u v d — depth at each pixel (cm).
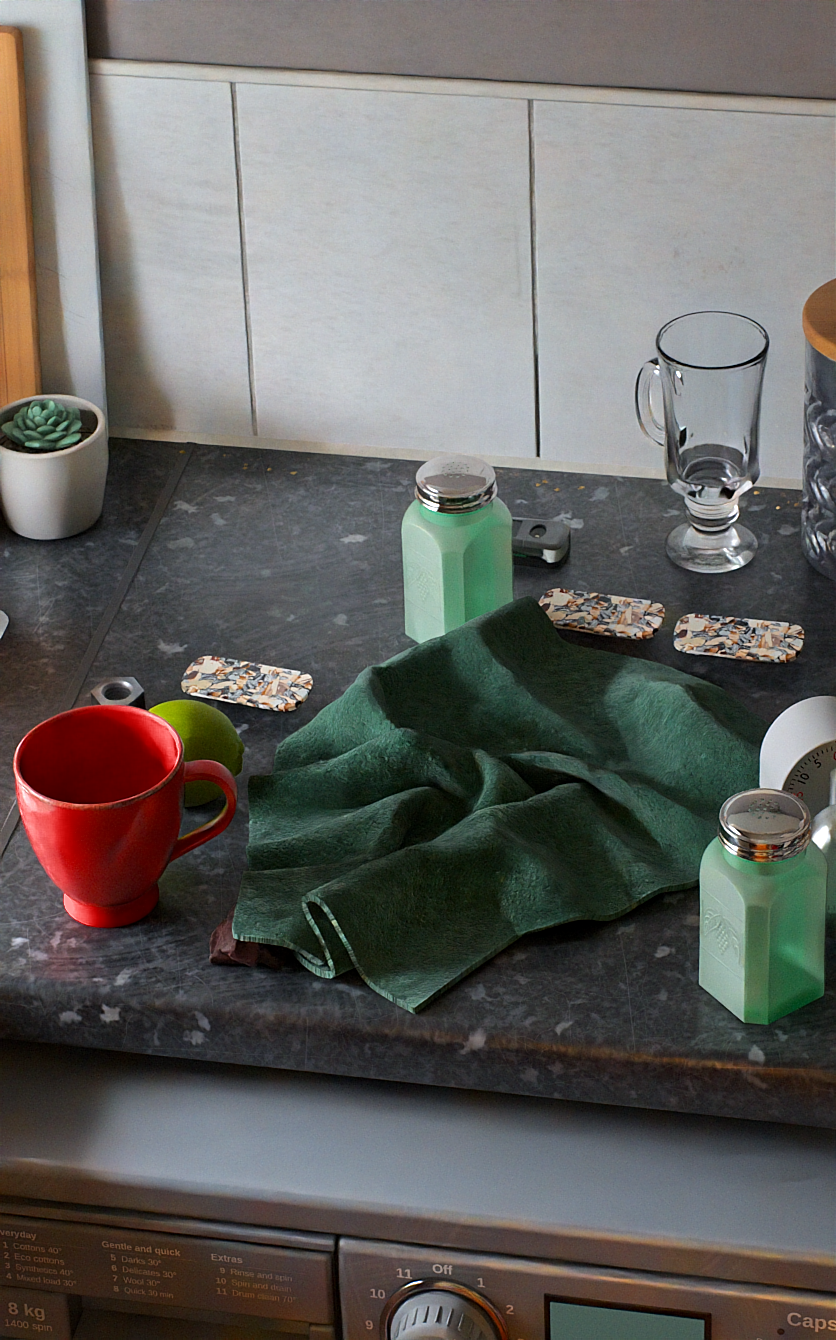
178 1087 218.9
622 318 254.2
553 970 215.6
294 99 251.1
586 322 255.0
